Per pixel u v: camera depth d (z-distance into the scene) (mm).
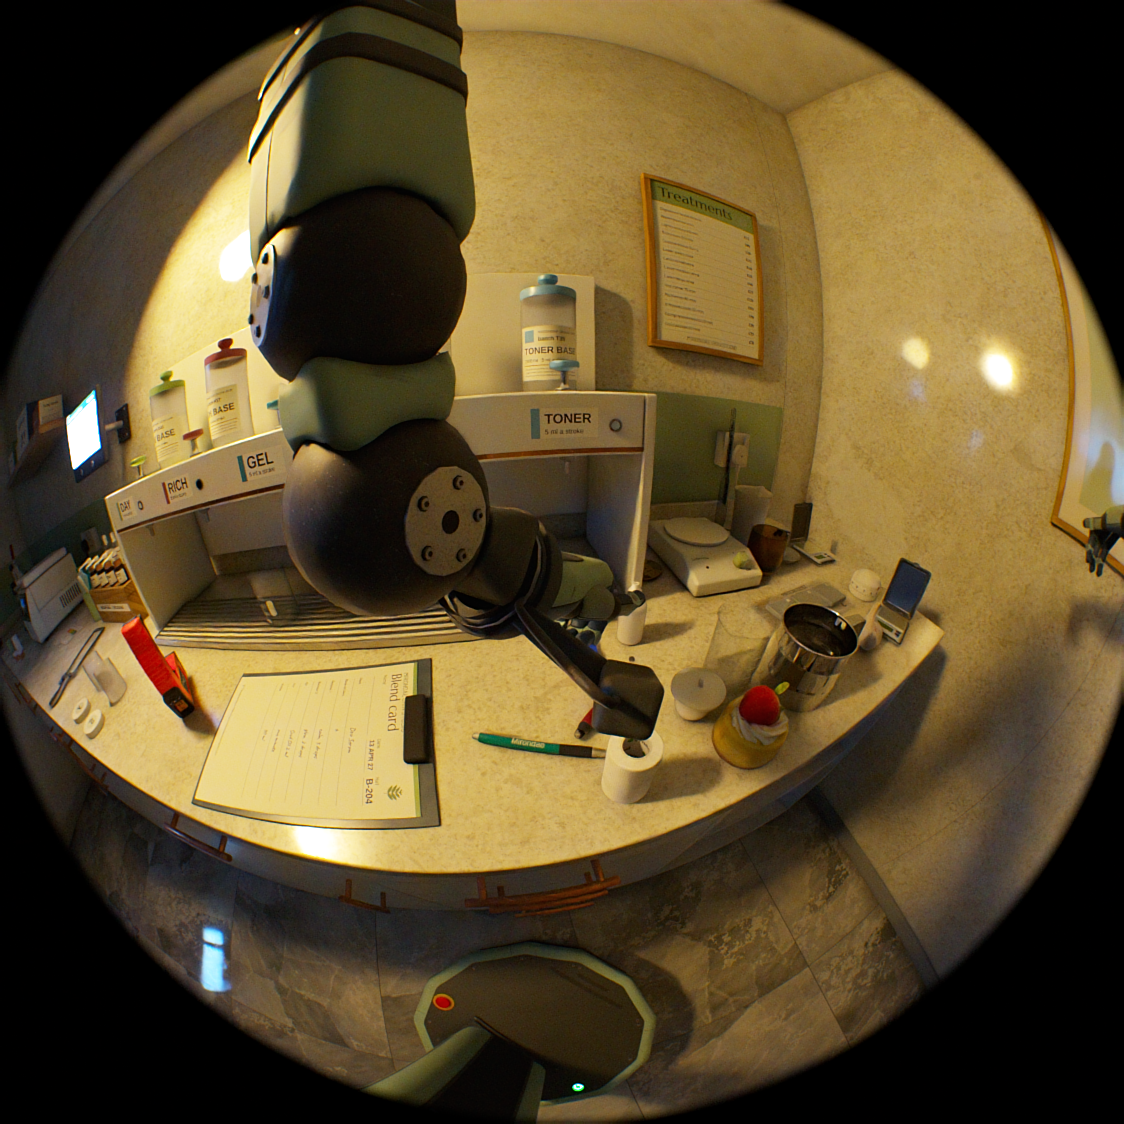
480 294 483
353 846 167
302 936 266
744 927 403
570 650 111
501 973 277
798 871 516
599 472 596
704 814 210
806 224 491
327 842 162
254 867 274
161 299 231
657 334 588
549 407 365
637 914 528
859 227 358
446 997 189
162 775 122
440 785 243
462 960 298
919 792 348
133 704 172
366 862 157
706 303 571
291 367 58
